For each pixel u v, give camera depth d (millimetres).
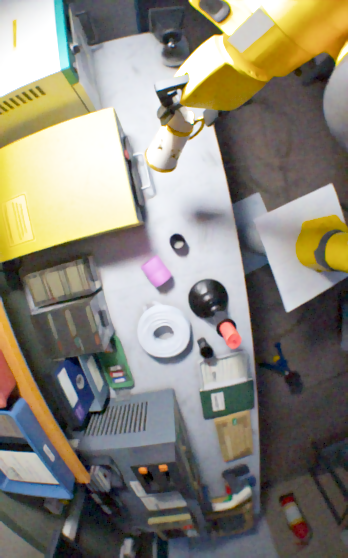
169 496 633
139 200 606
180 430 726
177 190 683
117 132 487
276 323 1599
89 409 692
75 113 509
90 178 508
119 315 756
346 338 1499
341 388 1780
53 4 284
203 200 692
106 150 496
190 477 651
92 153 495
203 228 709
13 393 341
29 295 731
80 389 675
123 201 523
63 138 483
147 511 658
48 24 297
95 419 703
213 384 818
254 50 154
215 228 710
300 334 1629
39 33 301
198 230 710
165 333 775
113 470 542
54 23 298
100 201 520
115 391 815
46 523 427
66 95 419
